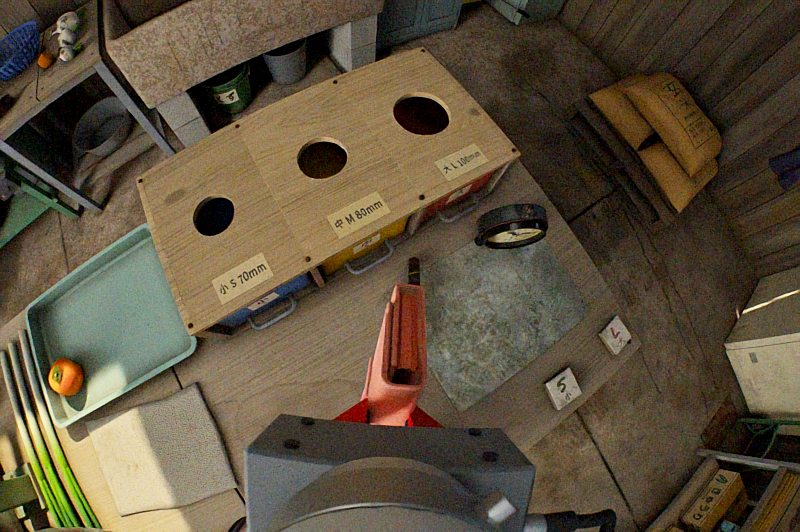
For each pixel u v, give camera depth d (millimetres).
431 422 199
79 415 462
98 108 1314
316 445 116
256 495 102
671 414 1276
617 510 1138
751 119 1200
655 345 1377
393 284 610
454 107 559
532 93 1774
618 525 1114
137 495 459
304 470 103
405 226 596
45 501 422
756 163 1285
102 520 435
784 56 852
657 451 1221
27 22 756
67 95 1216
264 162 509
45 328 533
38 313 534
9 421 464
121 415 502
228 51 1142
